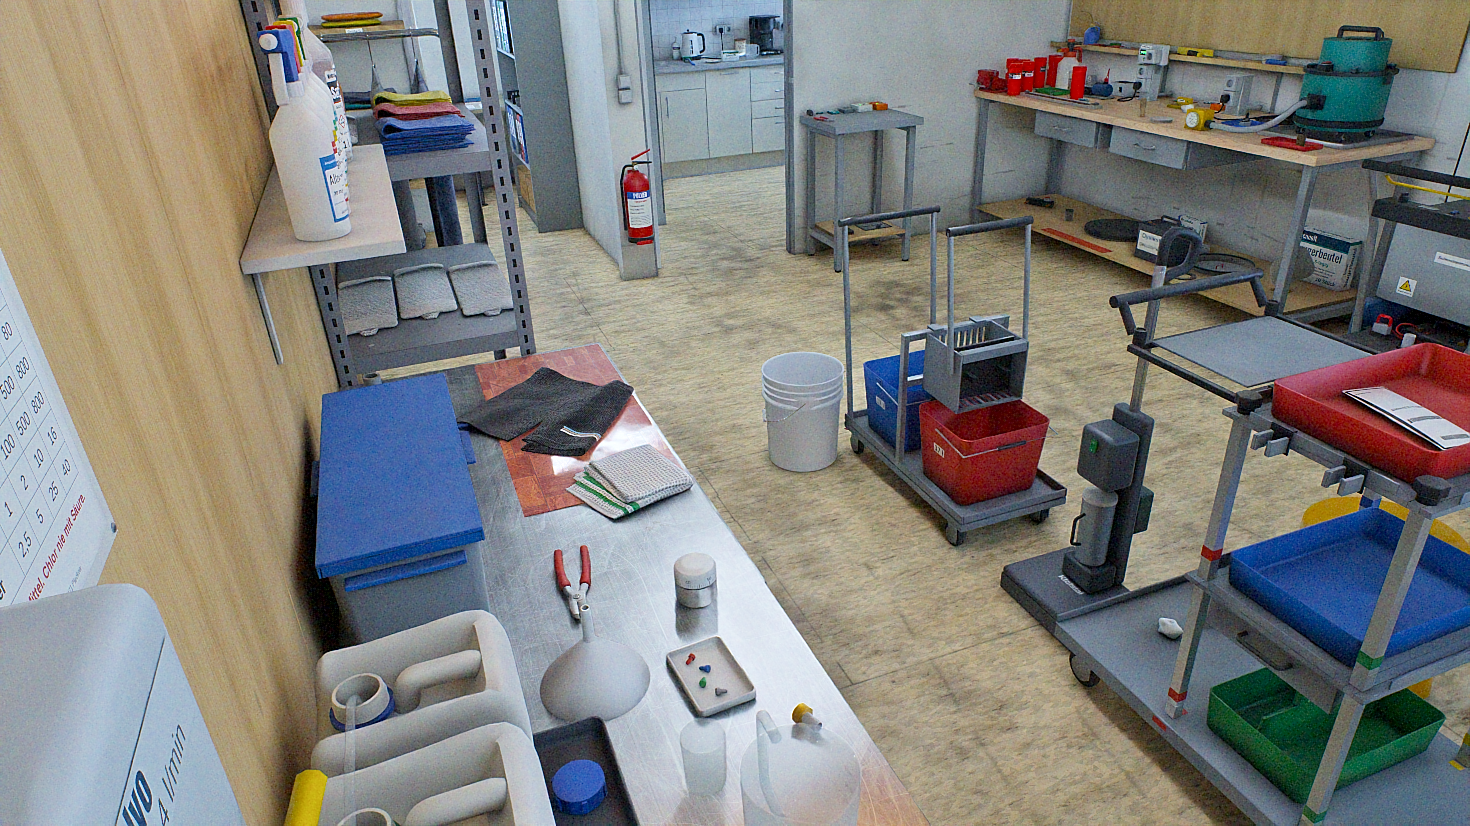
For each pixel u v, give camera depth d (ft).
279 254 3.830
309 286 6.261
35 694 0.782
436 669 2.810
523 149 21.162
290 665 3.140
